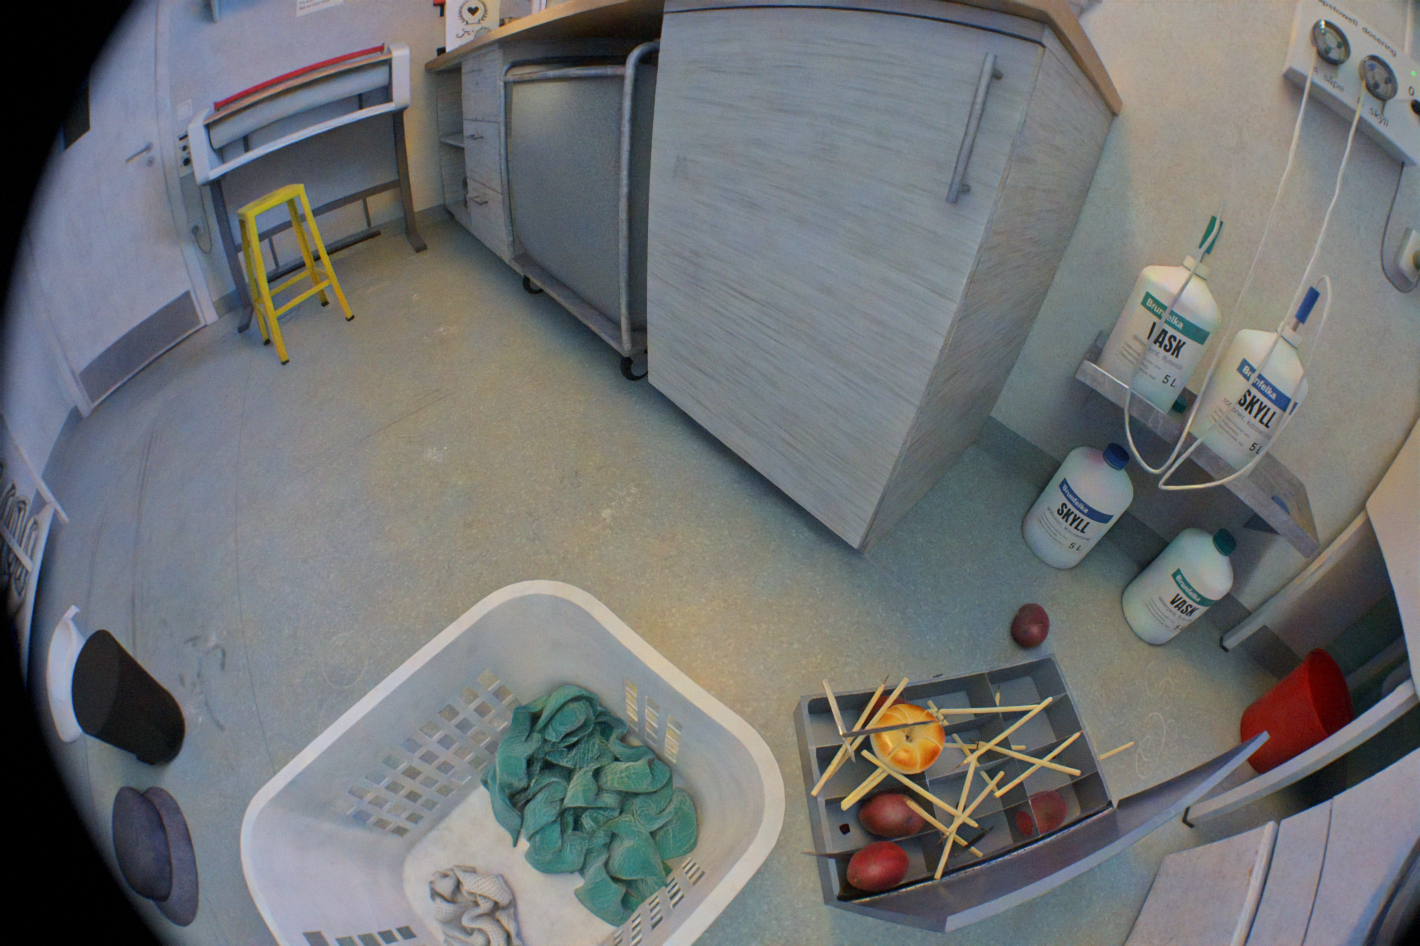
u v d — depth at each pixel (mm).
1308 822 228
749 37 488
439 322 1293
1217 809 450
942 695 714
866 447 697
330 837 264
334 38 933
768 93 521
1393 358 368
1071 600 885
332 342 1153
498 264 1636
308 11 722
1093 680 747
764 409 822
